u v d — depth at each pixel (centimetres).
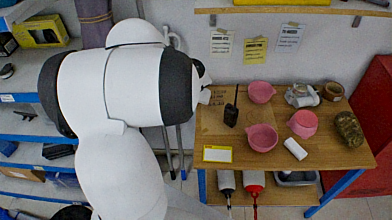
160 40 36.8
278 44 102.2
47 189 141.8
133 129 29.2
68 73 26.7
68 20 93.5
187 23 97.4
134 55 27.6
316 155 90.3
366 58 103.8
